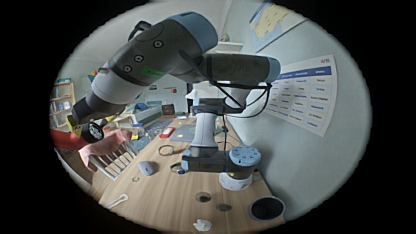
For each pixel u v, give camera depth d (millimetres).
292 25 95
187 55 68
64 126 653
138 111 2530
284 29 131
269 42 230
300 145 183
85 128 99
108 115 108
